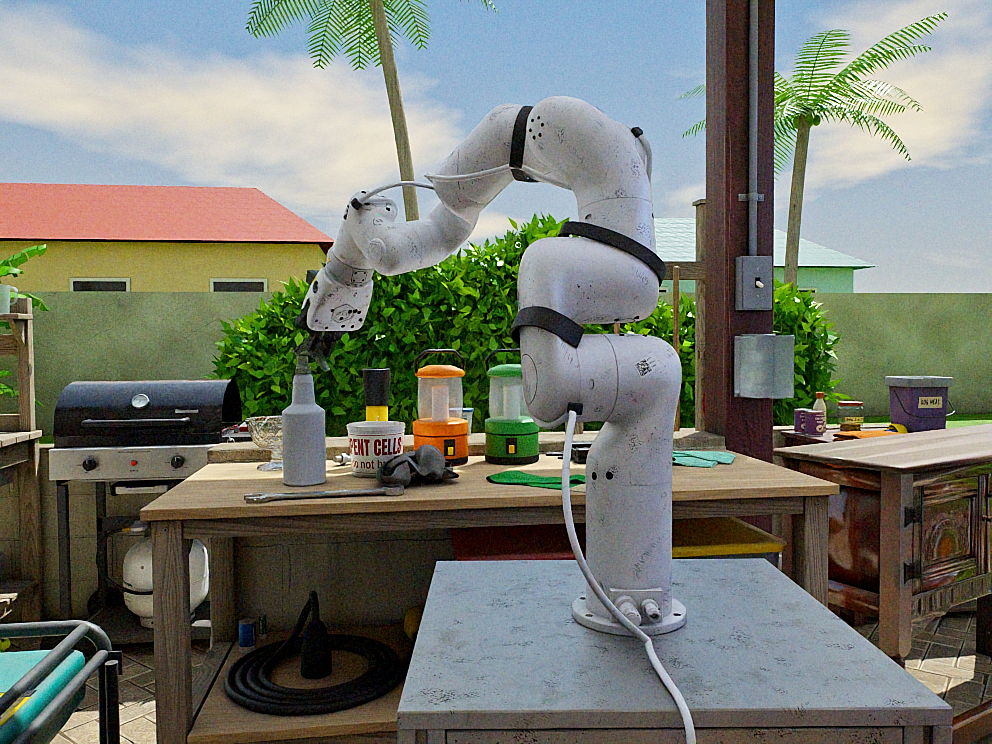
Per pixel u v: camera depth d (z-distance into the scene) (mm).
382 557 1664
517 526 1489
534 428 1568
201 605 3199
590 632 803
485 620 840
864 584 2047
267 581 1632
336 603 1653
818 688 669
